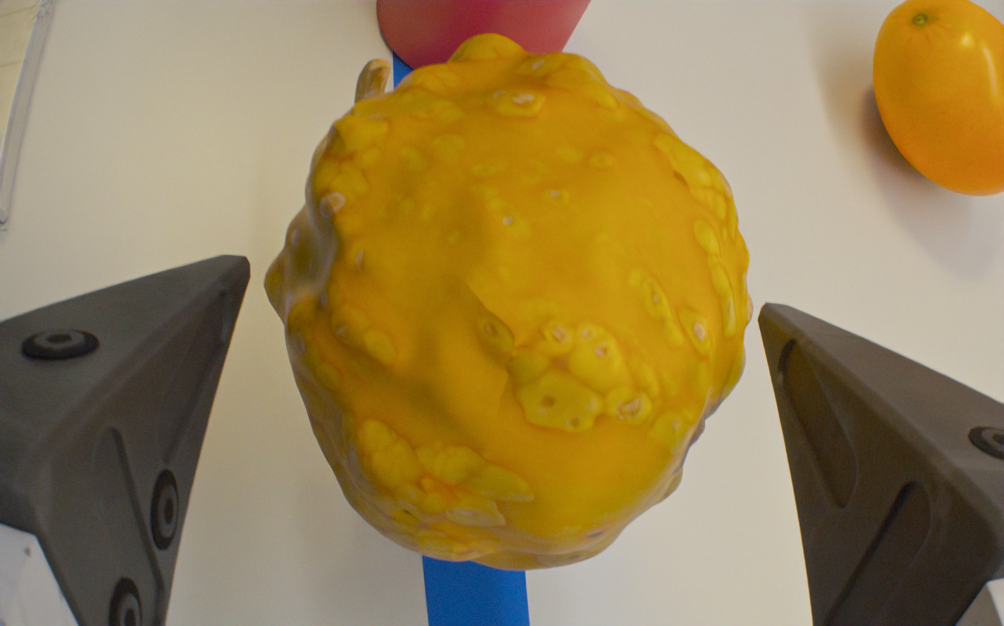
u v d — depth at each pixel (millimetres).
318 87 189
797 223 212
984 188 194
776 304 101
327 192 84
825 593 73
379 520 88
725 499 190
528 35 172
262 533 165
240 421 169
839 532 72
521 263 75
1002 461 55
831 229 214
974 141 180
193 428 77
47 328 64
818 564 76
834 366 79
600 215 75
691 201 81
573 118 85
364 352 79
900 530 62
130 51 179
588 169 79
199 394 80
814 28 232
